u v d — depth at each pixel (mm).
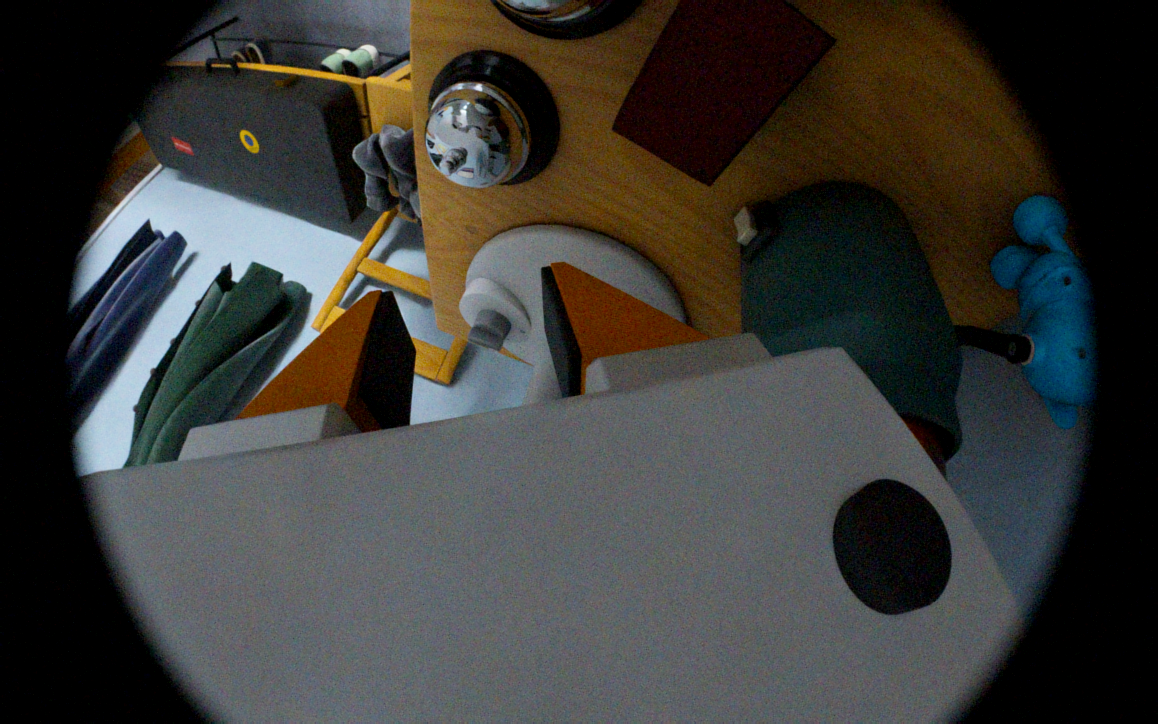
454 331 420
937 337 102
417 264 954
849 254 128
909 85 102
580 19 118
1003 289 156
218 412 583
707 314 280
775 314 146
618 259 237
